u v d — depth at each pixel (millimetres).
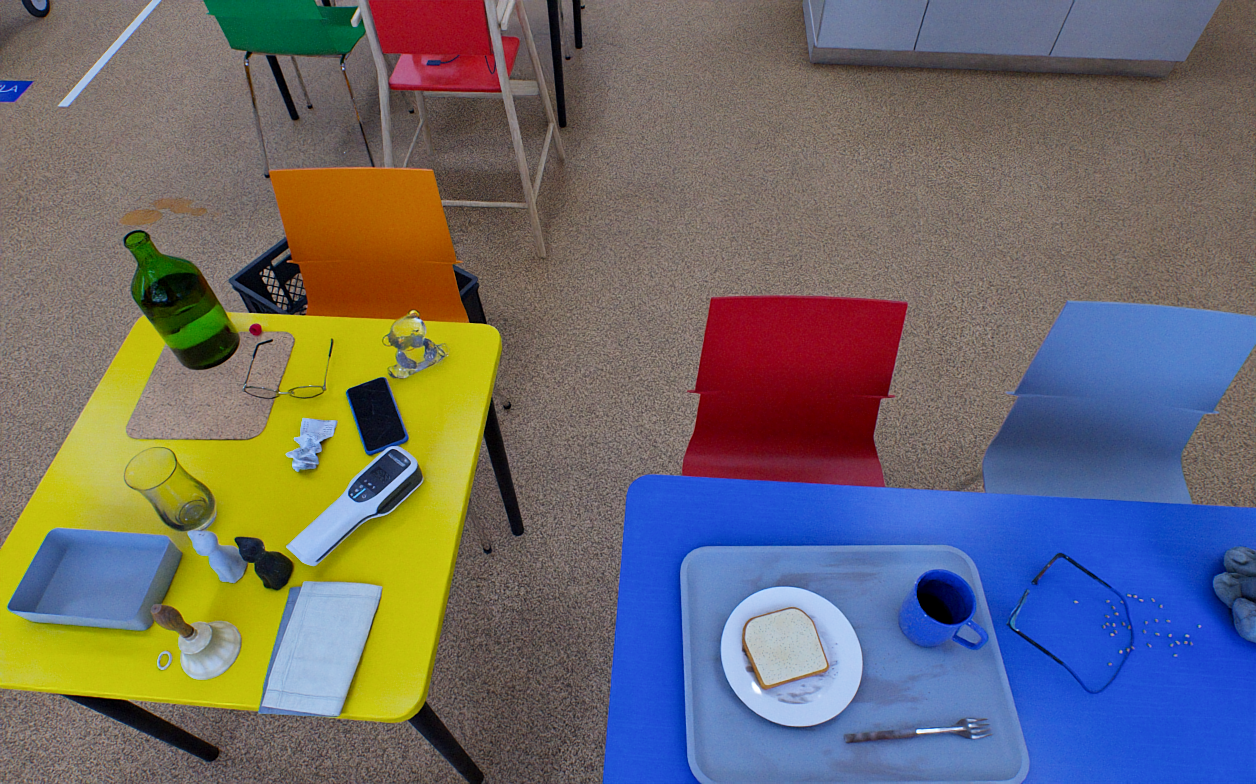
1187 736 980
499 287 2506
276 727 1704
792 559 1129
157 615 938
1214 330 1332
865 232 2641
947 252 2579
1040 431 1538
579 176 2840
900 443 2129
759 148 2928
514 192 2791
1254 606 1021
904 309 1335
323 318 1435
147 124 3087
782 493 1202
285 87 2971
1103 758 966
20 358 2356
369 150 2751
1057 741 979
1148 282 2486
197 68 3332
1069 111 3057
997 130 2985
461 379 1345
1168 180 2794
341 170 1577
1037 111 3059
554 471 2091
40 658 1060
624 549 1150
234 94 3205
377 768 1651
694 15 3535
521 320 2419
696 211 2716
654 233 2650
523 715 1714
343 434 1279
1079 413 1500
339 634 1068
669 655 1055
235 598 1110
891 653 1048
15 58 3412
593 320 2415
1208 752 968
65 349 2376
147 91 3231
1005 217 2681
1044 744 978
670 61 3302
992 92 3141
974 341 2345
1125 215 2682
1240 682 1019
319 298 1789
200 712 1724
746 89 3167
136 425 1292
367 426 1277
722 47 3365
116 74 3316
